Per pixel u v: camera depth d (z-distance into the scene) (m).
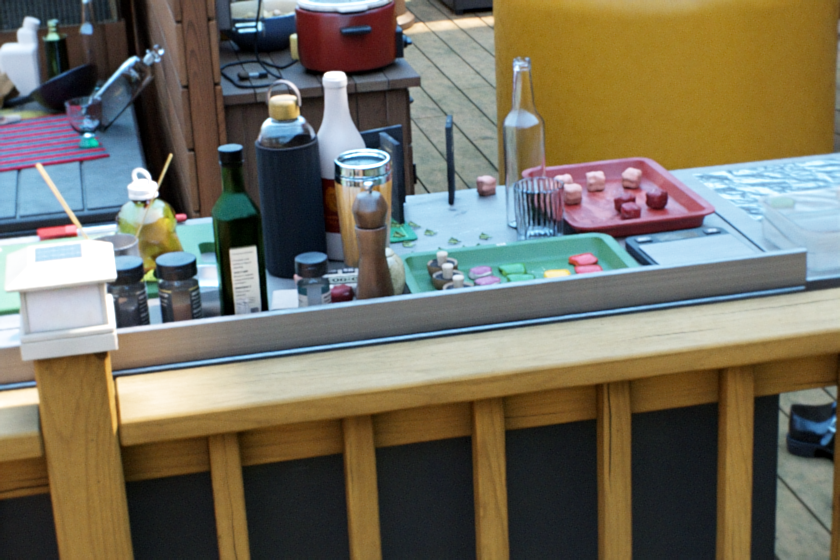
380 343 2.283
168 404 2.111
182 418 2.088
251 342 2.244
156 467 2.198
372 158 2.504
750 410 2.310
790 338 2.229
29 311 1.997
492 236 2.647
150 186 2.493
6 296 2.488
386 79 3.845
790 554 3.466
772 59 4.416
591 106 4.472
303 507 2.343
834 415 3.843
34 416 2.096
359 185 2.444
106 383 2.050
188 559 2.333
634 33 4.356
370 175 2.441
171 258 2.249
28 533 2.270
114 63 5.045
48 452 2.066
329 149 2.508
